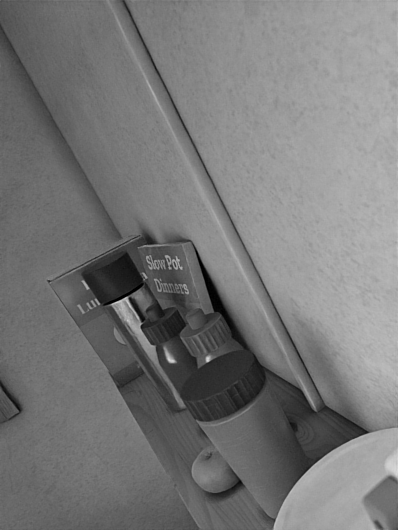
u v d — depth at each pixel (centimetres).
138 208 98.1
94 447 144.1
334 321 51.0
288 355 65.6
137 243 99.2
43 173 126.3
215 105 44.9
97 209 135.4
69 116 104.5
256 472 50.4
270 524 54.2
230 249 59.3
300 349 65.1
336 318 50.2
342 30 27.1
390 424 54.8
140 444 152.1
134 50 49.3
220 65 40.0
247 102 39.9
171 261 82.6
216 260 73.3
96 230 136.1
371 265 39.0
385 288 39.3
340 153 33.9
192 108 49.4
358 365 52.5
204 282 80.9
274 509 53.3
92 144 100.5
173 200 73.9
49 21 75.4
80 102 88.5
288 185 42.4
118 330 77.4
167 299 89.4
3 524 132.0
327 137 34.0
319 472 45.2
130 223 115.1
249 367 48.2
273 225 49.6
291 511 42.1
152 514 157.4
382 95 27.6
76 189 131.5
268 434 49.7
